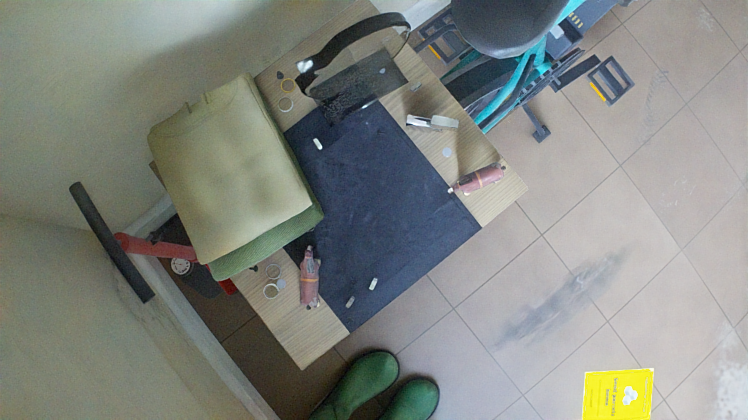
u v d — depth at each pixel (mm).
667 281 1669
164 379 1179
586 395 1633
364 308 911
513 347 1650
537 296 1665
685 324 1656
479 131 939
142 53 915
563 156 1706
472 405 1633
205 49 1056
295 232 895
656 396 1633
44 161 956
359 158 934
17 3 606
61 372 829
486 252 1677
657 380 1639
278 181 896
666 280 1669
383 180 931
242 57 1193
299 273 923
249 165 902
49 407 732
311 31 1318
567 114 1719
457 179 932
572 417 1629
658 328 1655
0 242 908
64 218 1206
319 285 914
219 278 907
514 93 967
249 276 923
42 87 784
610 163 1704
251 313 1658
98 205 1288
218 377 1493
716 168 1705
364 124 940
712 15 1758
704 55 1743
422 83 947
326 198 928
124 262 1055
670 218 1688
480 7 731
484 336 1653
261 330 1653
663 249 1679
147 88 1023
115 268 1364
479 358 1647
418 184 930
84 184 1149
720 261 1675
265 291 921
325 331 915
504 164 934
